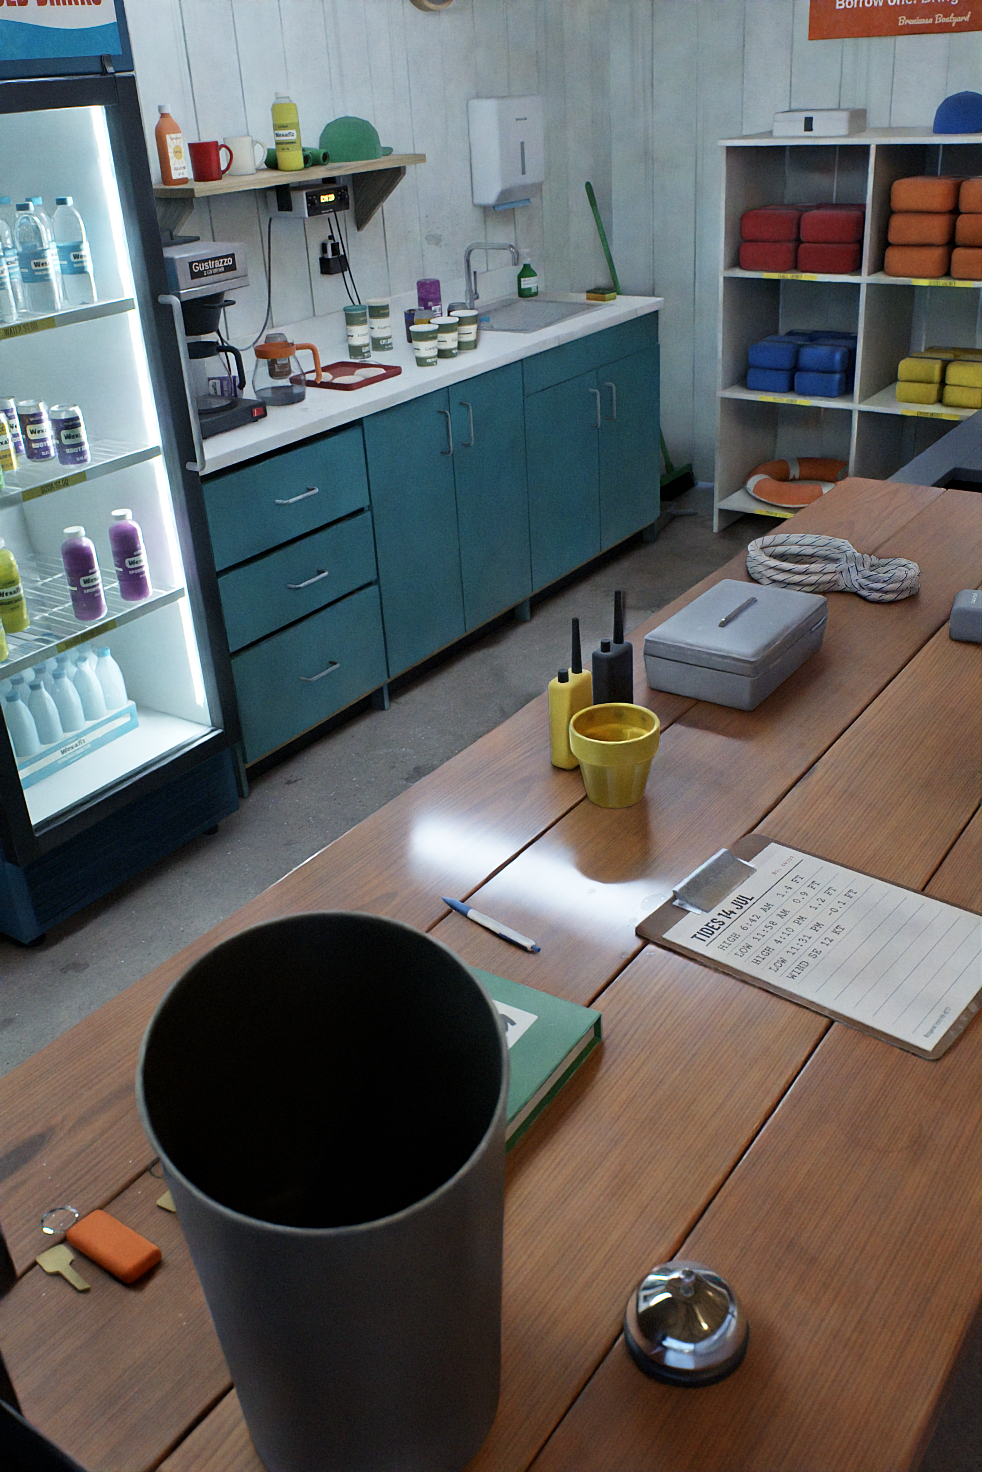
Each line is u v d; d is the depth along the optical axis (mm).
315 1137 890
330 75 3916
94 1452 837
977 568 2123
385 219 4254
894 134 4254
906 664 1826
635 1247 960
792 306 5087
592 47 4992
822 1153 1030
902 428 5022
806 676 1800
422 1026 844
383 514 3623
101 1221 989
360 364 3801
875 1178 1004
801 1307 905
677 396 5533
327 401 3478
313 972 855
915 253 4256
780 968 1231
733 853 1412
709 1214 983
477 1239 692
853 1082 1098
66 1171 1058
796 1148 1036
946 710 1688
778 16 4677
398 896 1382
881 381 4712
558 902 1355
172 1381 881
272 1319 672
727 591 1873
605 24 5029
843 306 4975
